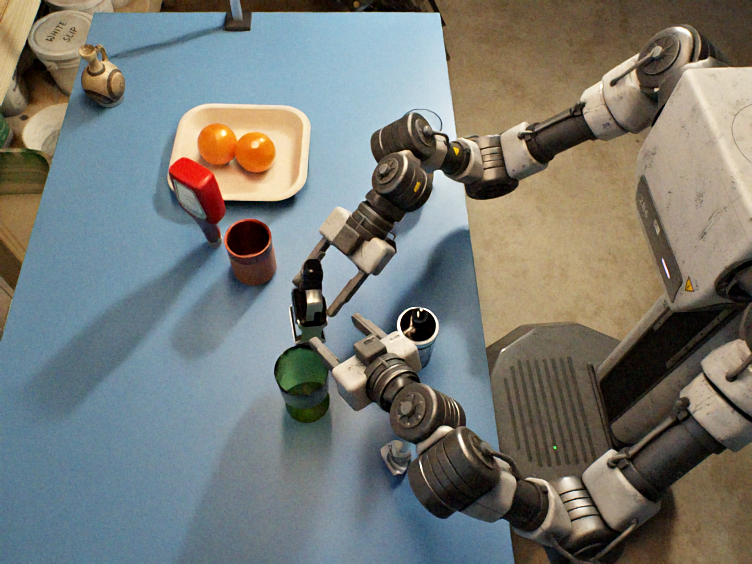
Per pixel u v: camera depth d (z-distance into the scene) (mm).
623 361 1436
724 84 777
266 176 1283
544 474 1482
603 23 2697
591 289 2032
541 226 2151
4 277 1478
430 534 954
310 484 985
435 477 685
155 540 937
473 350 1109
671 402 1263
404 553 940
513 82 2498
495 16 2696
